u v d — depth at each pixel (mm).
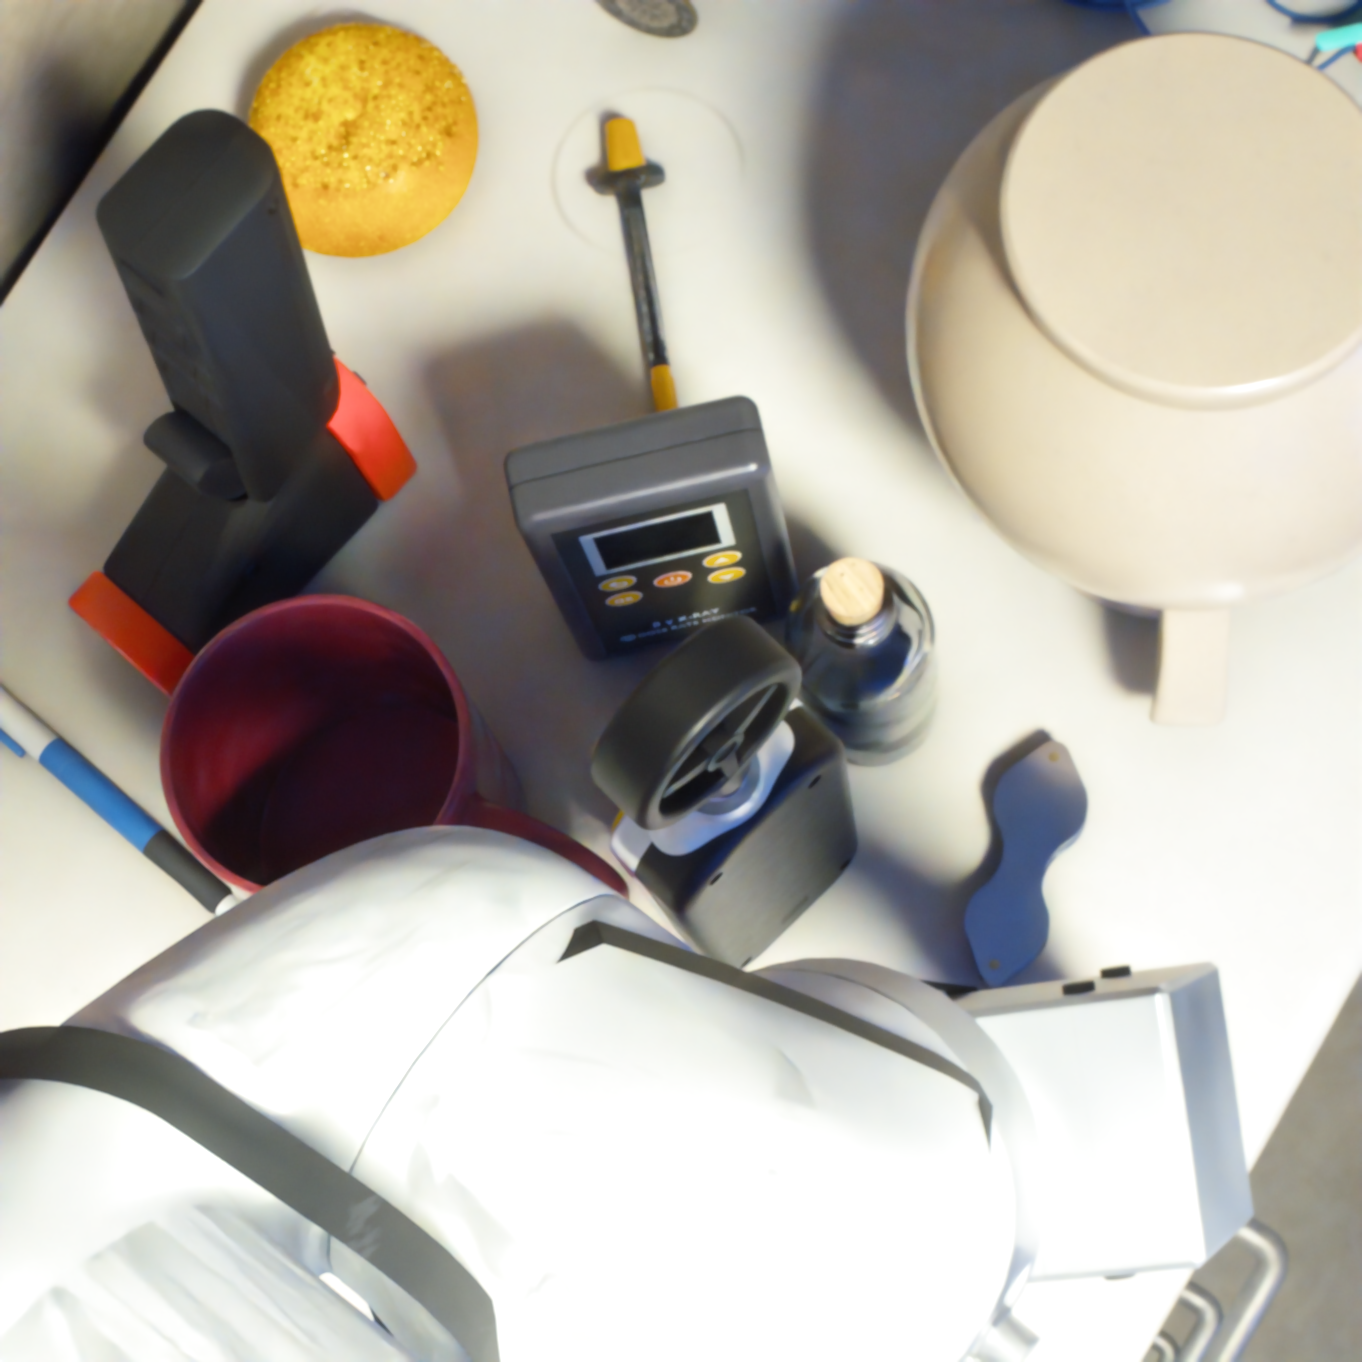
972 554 775
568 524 676
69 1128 375
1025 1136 454
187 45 864
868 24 813
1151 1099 467
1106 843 751
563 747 792
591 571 714
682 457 668
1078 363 614
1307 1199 1575
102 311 852
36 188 870
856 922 763
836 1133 394
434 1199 405
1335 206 599
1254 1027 732
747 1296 382
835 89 811
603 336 813
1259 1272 804
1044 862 743
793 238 805
